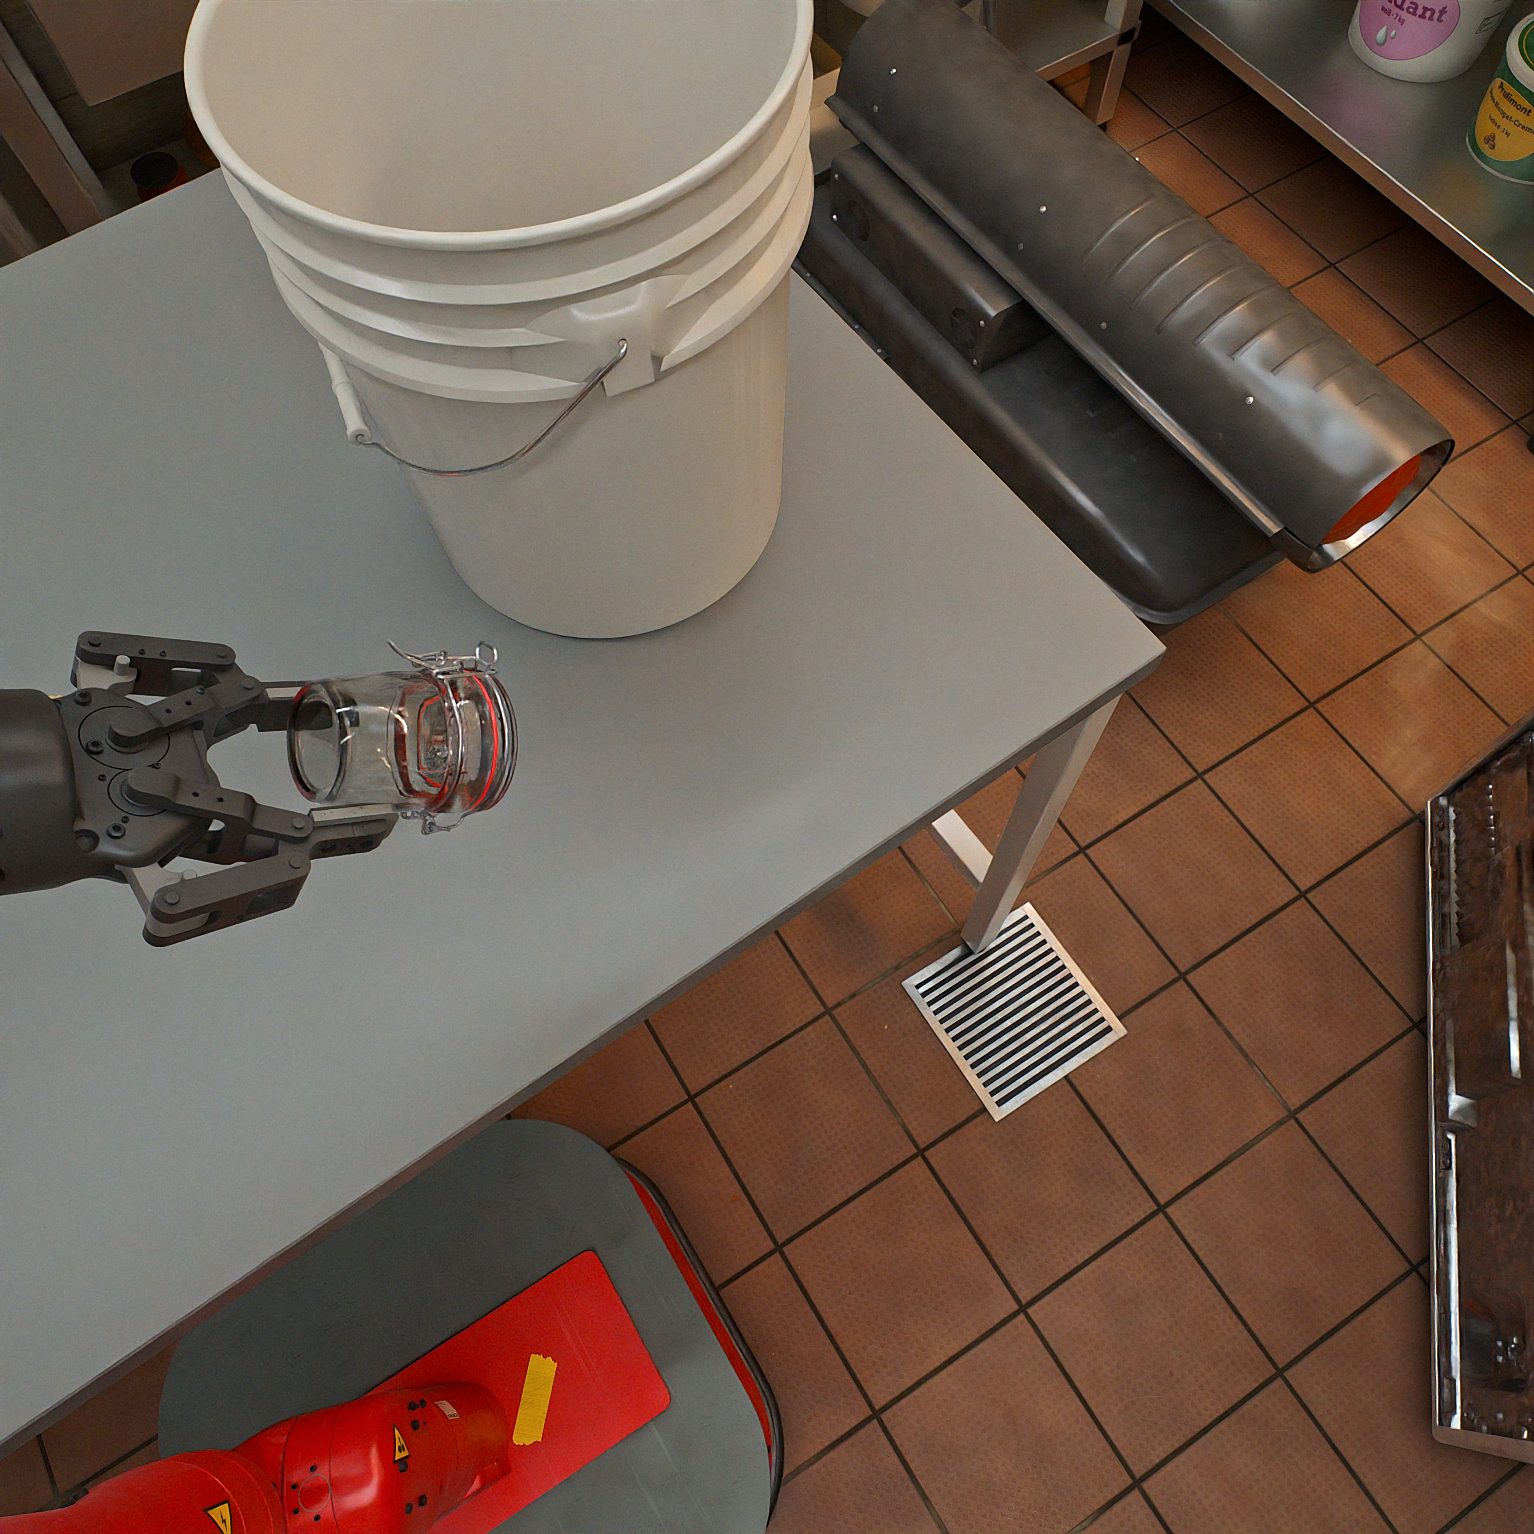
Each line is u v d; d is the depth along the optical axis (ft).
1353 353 4.232
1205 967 4.901
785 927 5.028
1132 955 4.931
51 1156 2.338
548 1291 3.531
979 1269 4.450
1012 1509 4.128
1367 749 5.287
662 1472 3.356
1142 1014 4.829
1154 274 4.426
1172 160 6.876
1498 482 5.866
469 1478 2.997
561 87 2.466
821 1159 4.631
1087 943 4.958
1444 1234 4.250
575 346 1.864
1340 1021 4.792
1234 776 5.254
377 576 2.887
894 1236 4.507
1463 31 5.857
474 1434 3.045
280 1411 3.449
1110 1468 4.171
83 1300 2.226
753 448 2.451
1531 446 5.917
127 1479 1.761
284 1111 2.360
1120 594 5.005
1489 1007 4.179
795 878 2.531
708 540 2.568
